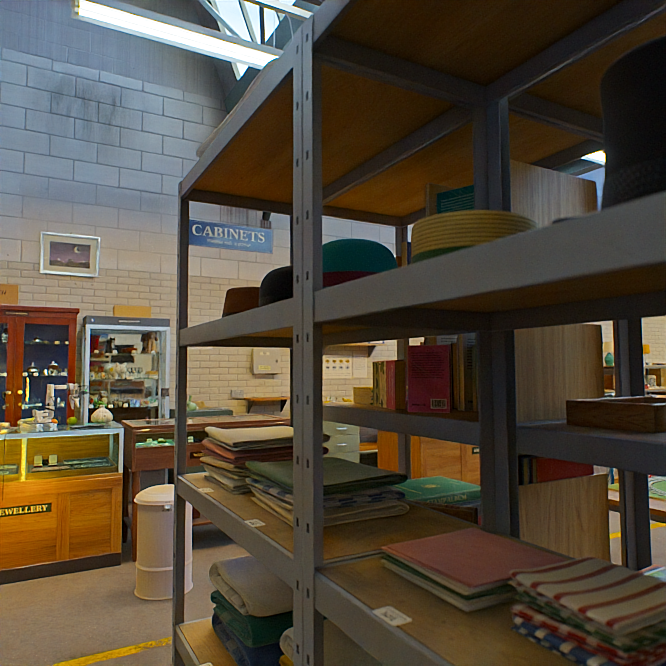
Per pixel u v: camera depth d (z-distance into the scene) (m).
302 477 0.884
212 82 6.512
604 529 1.292
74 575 3.540
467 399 1.496
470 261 0.561
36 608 3.049
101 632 2.765
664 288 0.766
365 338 1.488
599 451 0.915
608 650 0.559
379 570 0.861
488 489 1.069
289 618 1.411
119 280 5.878
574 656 0.583
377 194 1.834
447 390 1.428
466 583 0.717
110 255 5.848
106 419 4.028
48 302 5.538
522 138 1.395
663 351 10.609
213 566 1.598
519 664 0.584
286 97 1.150
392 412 1.458
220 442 1.512
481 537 0.916
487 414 1.079
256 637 1.344
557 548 1.212
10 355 4.940
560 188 1.288
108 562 3.686
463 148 1.456
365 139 1.361
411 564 0.811
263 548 1.028
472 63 1.026
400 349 2.092
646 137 0.496
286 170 1.569
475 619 0.690
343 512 1.136
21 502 3.471
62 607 3.060
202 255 6.331
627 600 0.608
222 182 1.666
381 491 1.174
